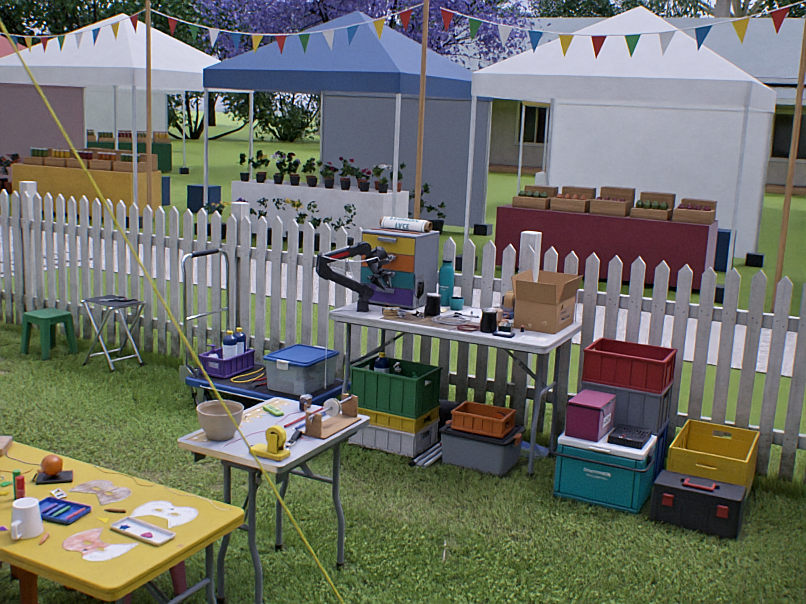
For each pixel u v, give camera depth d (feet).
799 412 14.524
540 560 12.170
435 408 16.033
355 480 14.442
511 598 11.031
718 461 13.550
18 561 8.378
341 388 17.329
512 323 14.953
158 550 8.577
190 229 19.683
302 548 12.111
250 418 11.161
